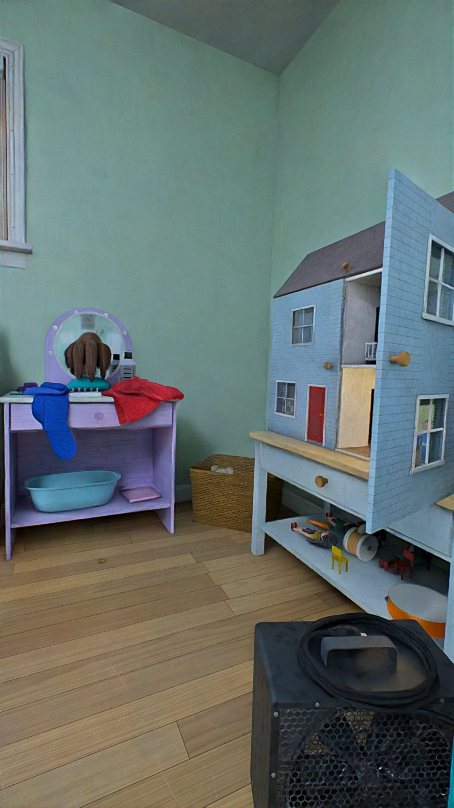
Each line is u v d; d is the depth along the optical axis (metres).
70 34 1.655
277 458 1.338
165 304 1.940
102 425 1.490
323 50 1.772
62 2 1.632
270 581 1.306
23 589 1.211
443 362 0.679
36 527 1.674
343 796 0.550
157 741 0.733
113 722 0.769
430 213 0.598
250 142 2.069
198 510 1.765
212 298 2.050
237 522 1.703
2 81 1.592
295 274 1.473
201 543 1.574
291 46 1.916
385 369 0.546
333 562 1.155
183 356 2.006
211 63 1.938
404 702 0.480
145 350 1.915
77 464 1.780
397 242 0.539
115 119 1.763
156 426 1.606
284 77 2.068
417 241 0.577
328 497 1.092
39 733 0.741
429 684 0.501
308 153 1.877
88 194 1.740
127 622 1.071
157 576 1.313
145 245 1.871
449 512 0.760
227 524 1.721
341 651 0.589
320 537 1.304
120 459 1.866
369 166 1.517
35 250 1.667
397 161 1.395
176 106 1.880
